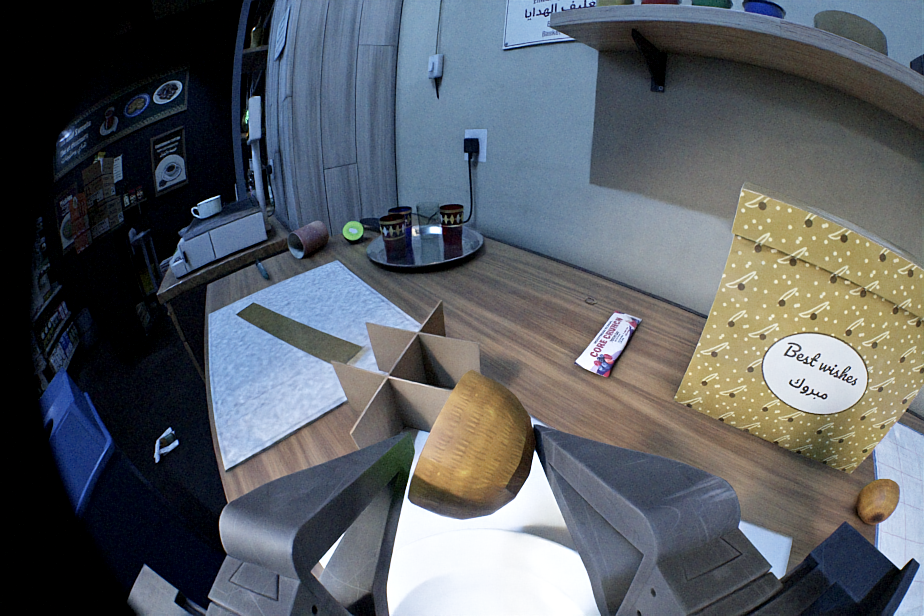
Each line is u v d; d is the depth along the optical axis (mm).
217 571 397
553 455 92
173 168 1609
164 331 1429
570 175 604
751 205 217
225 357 309
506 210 743
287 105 583
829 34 147
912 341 148
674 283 557
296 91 584
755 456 265
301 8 434
